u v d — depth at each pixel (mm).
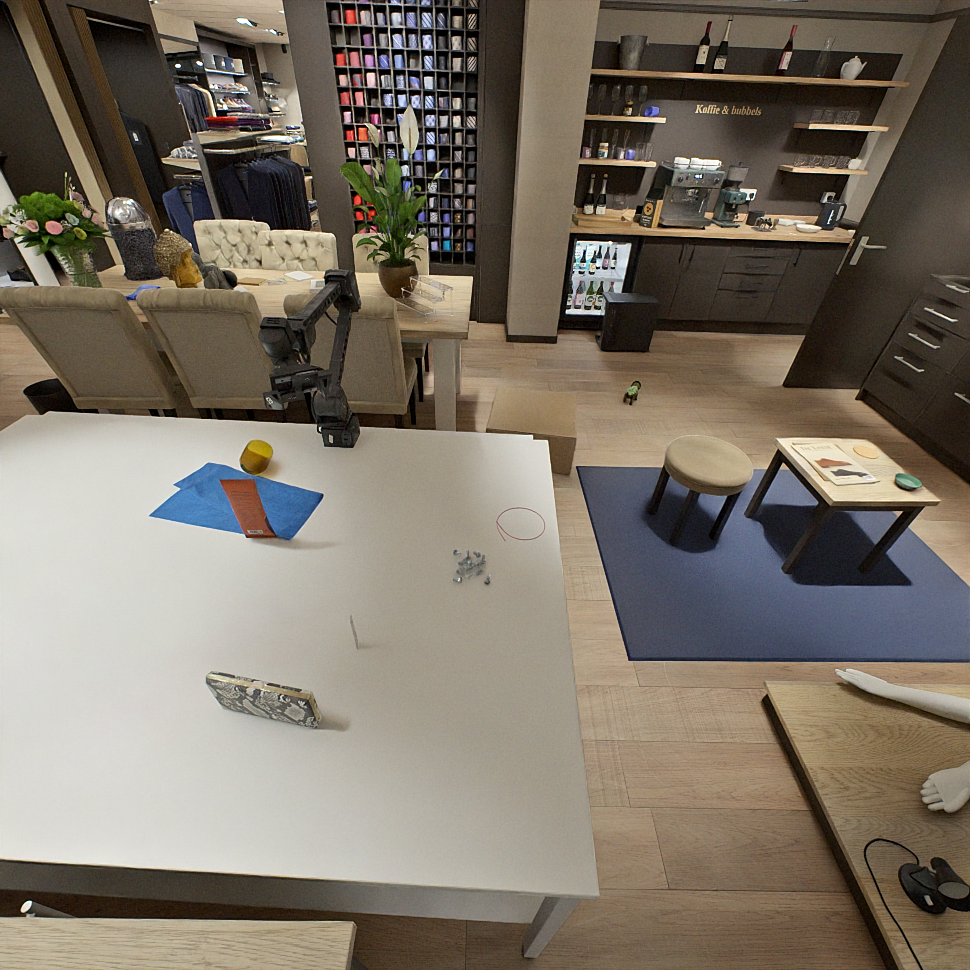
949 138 2676
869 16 3532
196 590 1041
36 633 947
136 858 673
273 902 1060
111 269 3024
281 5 5868
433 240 4277
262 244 3096
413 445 1512
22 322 2111
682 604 2010
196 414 3101
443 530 1213
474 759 789
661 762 1522
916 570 2206
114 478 1336
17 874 1084
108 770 759
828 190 4243
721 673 1773
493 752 799
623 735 1585
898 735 1517
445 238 4267
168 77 5611
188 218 4586
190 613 995
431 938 1184
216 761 774
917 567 2222
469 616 1011
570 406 2826
